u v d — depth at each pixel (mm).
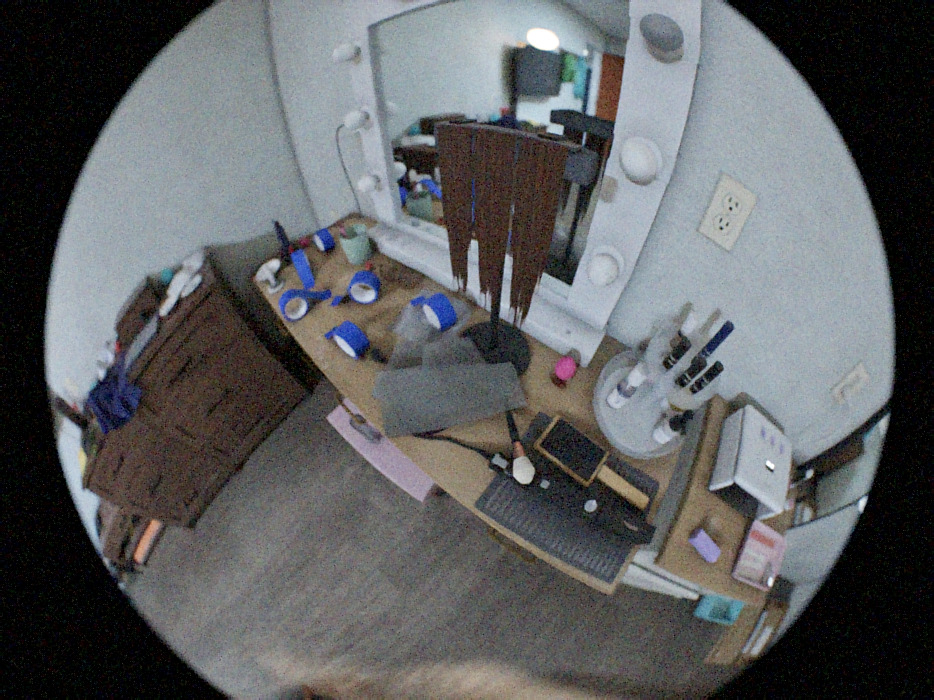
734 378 401
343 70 466
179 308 571
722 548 260
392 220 751
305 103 651
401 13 241
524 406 507
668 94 175
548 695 436
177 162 473
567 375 496
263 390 1032
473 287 626
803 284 195
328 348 589
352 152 725
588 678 470
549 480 390
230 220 869
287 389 1161
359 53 348
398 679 514
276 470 1085
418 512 1025
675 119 195
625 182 310
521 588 819
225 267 964
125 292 486
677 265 382
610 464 429
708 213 281
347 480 1092
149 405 511
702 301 382
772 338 291
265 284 742
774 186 165
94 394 249
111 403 325
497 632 696
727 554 248
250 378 948
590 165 200
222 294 695
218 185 720
